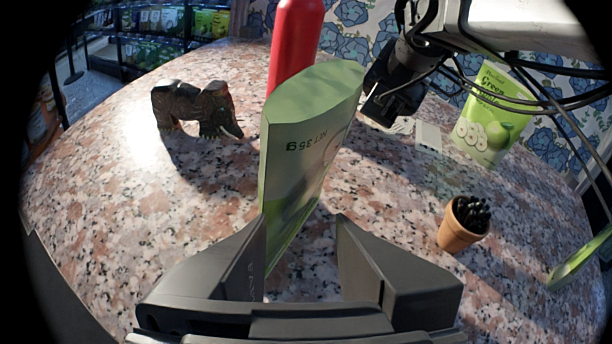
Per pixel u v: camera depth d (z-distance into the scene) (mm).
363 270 88
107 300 208
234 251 87
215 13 1179
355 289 99
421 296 65
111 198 286
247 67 568
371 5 556
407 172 427
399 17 291
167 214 295
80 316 150
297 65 393
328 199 359
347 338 51
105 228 258
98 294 207
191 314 54
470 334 267
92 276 217
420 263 80
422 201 392
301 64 395
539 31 102
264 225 131
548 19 88
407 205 380
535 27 102
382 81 375
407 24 237
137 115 400
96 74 1911
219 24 1213
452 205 315
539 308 300
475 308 291
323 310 58
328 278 289
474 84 246
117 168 319
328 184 376
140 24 1367
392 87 314
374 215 357
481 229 301
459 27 168
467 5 156
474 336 265
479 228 292
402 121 523
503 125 432
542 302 308
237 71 548
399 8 279
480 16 148
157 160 344
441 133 537
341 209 353
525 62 173
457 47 251
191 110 355
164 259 259
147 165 335
